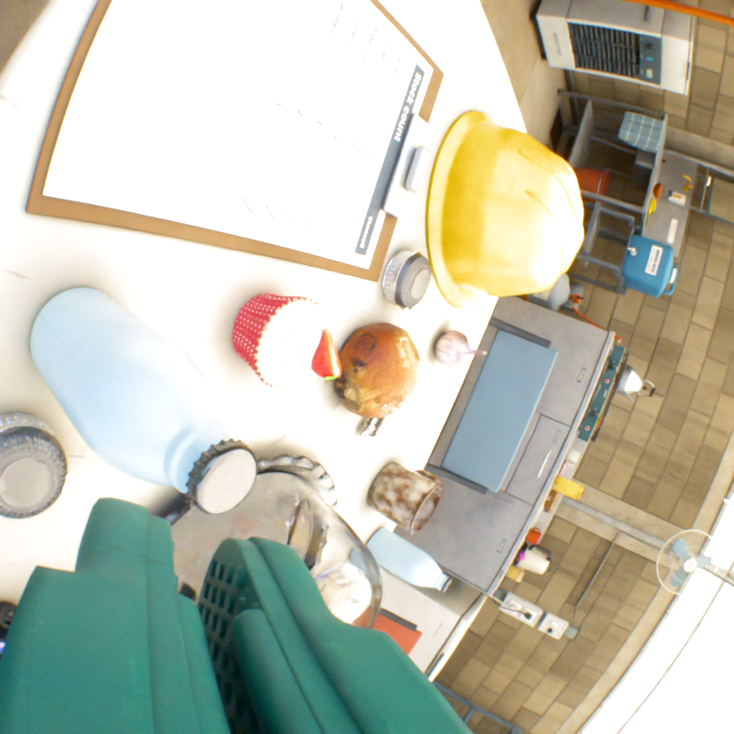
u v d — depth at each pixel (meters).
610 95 2.774
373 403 0.437
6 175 0.150
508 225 0.445
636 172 2.606
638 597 2.546
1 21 0.450
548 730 2.553
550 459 2.384
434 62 0.371
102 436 0.143
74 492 0.241
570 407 2.385
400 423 0.623
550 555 2.465
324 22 0.254
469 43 0.411
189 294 0.272
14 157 0.150
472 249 0.477
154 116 0.198
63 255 0.193
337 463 0.517
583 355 2.399
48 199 0.171
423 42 0.352
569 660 2.656
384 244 0.423
